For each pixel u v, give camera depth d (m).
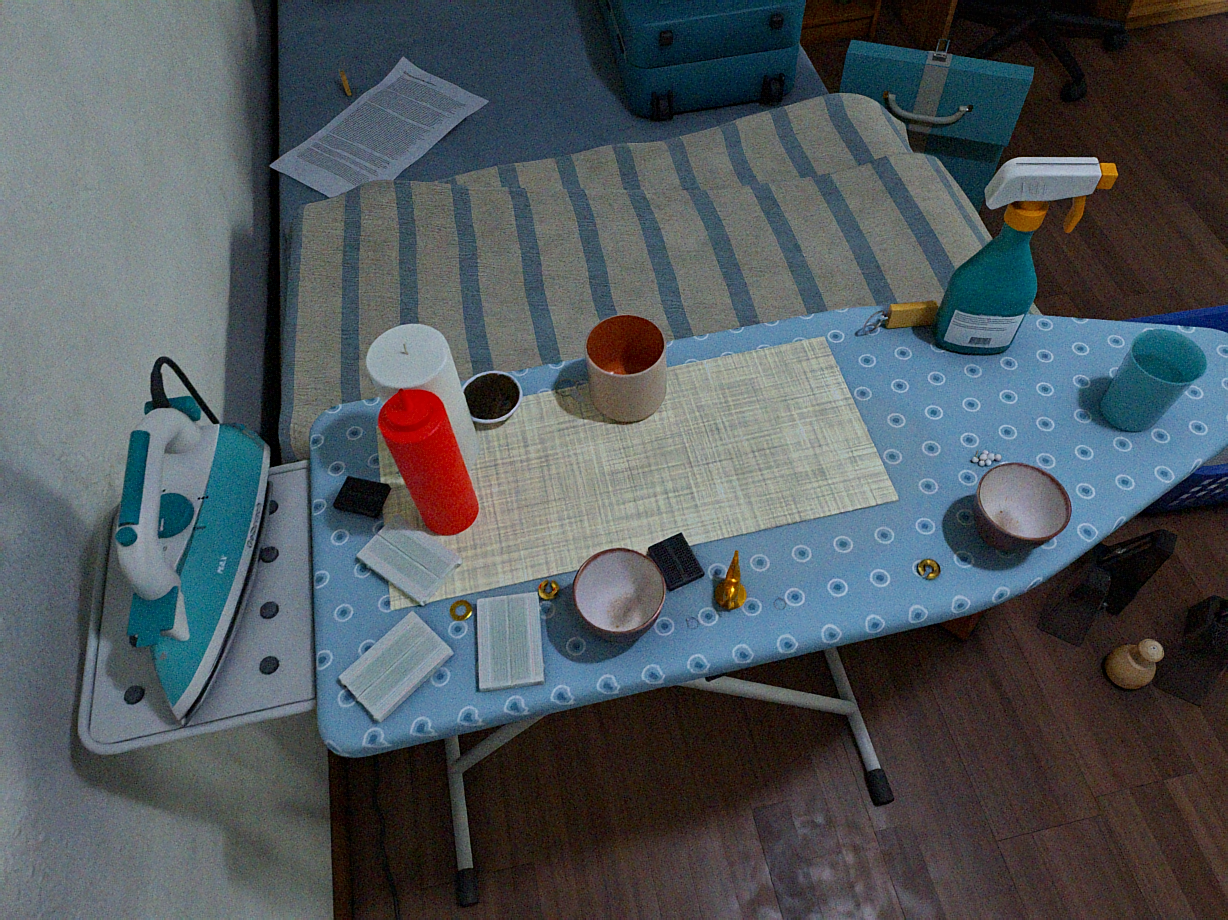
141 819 0.902
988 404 0.888
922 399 0.895
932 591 0.781
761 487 0.845
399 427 0.699
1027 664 1.635
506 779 1.565
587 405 0.909
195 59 1.615
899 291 1.431
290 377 1.391
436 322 1.441
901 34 2.737
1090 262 2.178
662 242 1.517
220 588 0.789
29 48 1.003
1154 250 2.190
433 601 0.797
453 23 2.102
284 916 1.211
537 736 1.604
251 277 1.681
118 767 0.880
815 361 0.926
